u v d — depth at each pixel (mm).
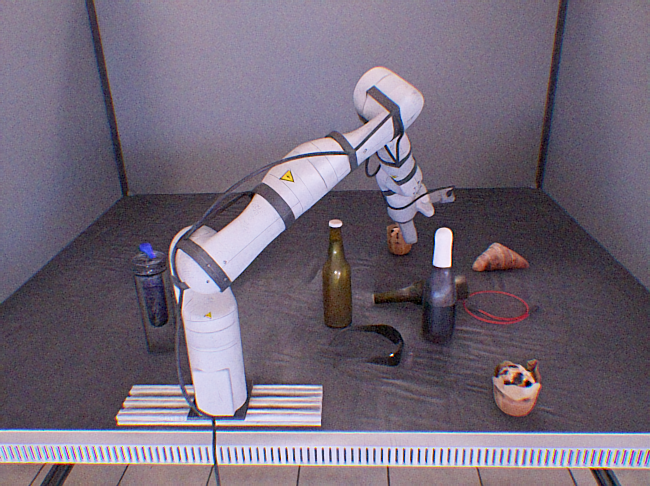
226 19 1889
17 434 961
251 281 1454
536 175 2065
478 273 1451
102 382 1082
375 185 2110
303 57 1929
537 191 2035
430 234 1701
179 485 1790
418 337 1187
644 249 1355
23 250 1491
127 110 2034
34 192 1547
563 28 1835
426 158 2058
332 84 1962
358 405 995
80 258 1626
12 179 1446
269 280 1455
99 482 1813
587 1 1655
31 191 1532
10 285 1431
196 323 872
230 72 1961
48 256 1615
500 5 1833
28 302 1391
